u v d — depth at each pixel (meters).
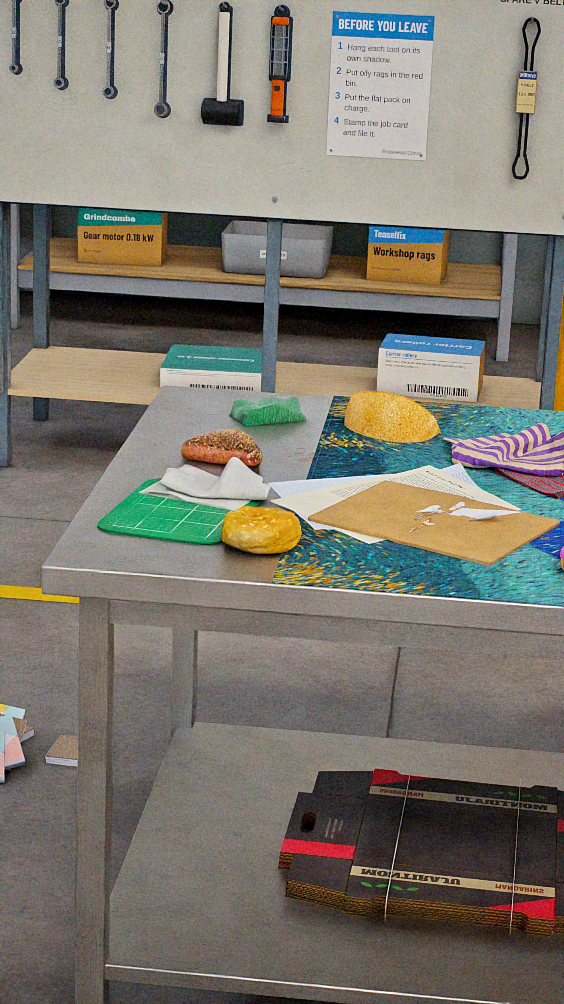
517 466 2.831
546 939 2.749
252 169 5.256
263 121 5.213
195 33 5.161
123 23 5.174
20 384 5.666
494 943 2.733
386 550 2.515
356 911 2.791
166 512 2.619
